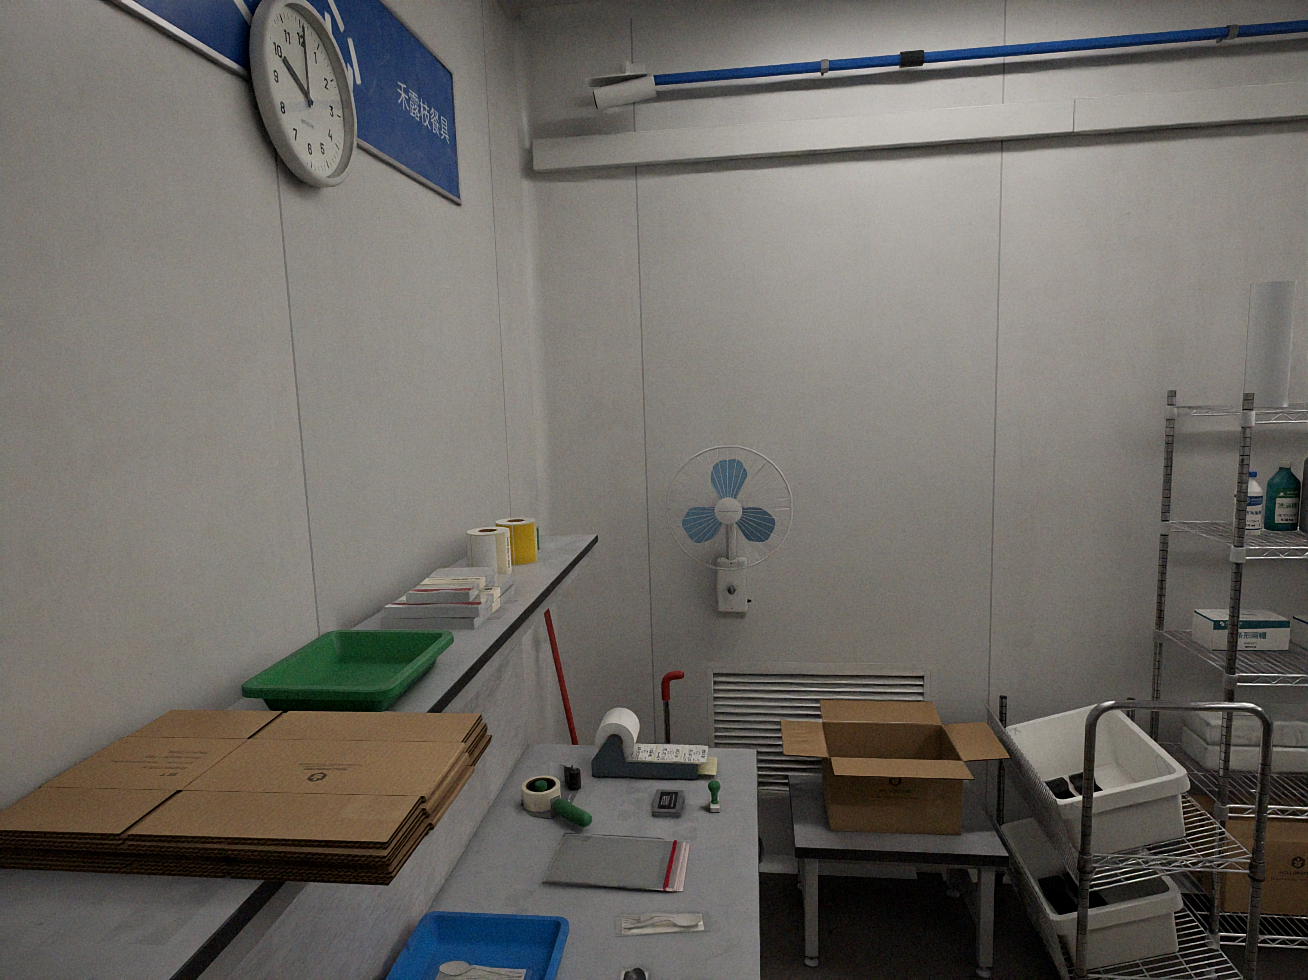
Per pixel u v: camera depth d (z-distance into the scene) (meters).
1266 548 2.271
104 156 0.993
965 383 2.756
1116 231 2.631
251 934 0.742
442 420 2.069
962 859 2.409
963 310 2.725
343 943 1.362
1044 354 2.711
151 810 0.799
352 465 1.599
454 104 2.161
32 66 0.895
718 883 1.772
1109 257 2.645
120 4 1.013
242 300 1.260
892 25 2.633
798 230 2.758
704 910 1.684
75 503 0.943
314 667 1.252
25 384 0.880
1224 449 2.679
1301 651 2.735
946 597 2.863
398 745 0.923
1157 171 2.592
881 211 2.715
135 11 1.033
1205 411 2.624
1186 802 2.734
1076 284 2.669
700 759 2.245
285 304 1.376
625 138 2.742
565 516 3.002
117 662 1.001
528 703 2.812
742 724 3.036
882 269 2.740
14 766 0.860
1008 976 2.483
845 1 2.641
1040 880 2.664
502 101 2.624
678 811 2.042
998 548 2.817
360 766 0.875
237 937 0.722
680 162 2.766
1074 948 2.301
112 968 0.637
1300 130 2.525
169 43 1.109
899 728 2.748
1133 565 2.767
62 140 0.933
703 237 2.801
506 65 2.675
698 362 2.862
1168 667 2.798
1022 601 2.831
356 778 0.848
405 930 1.602
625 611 3.023
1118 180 2.610
